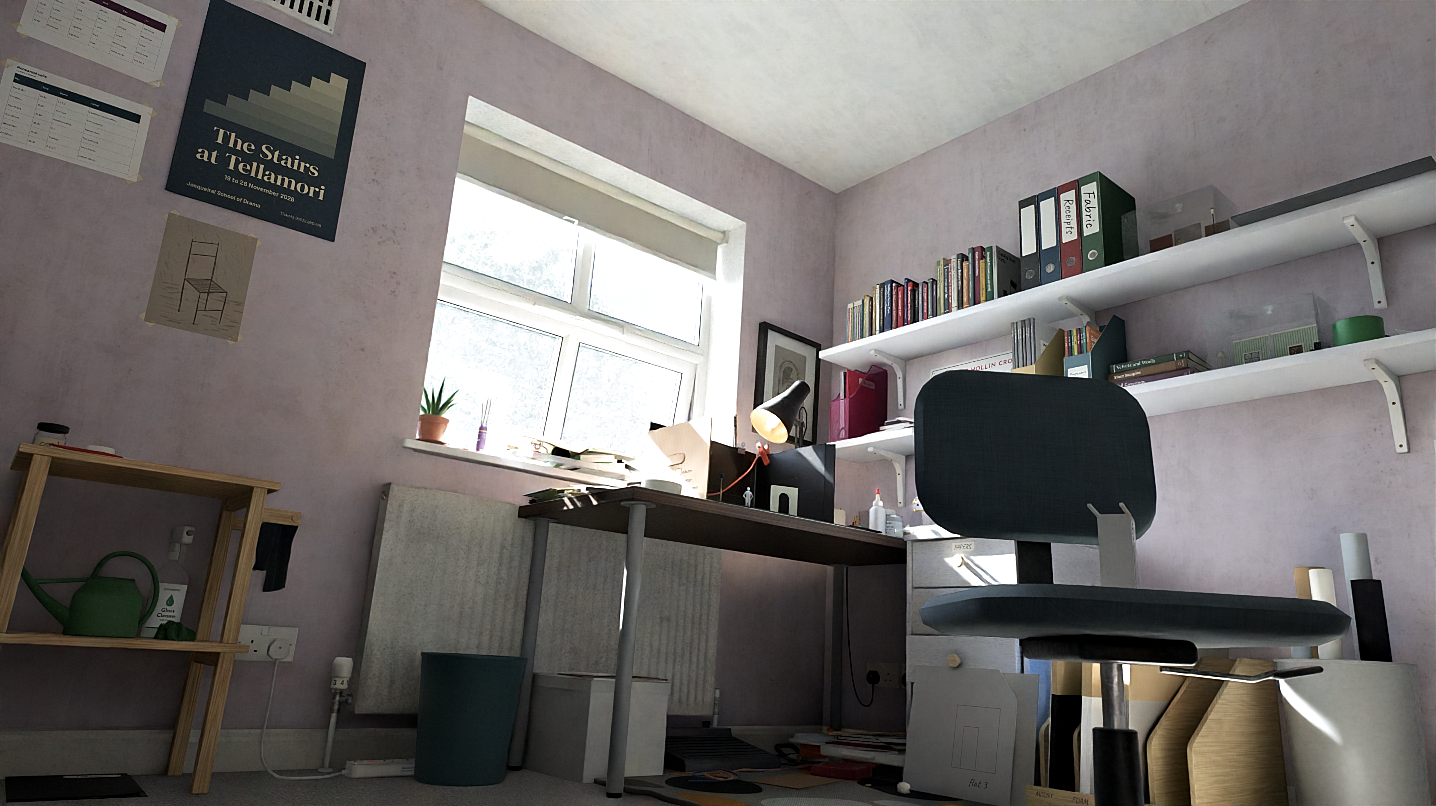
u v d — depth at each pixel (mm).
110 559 2083
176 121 2334
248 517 1993
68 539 2038
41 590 1835
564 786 2220
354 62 2679
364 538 2466
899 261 3701
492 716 2185
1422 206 2220
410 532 2462
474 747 2151
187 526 2067
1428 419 2217
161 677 2108
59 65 2184
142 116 2283
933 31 3017
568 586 2759
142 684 2082
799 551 3093
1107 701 1143
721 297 3689
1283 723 2310
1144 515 1431
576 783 2281
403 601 2420
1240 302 2623
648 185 3421
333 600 2386
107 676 2042
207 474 1952
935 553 2666
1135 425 1479
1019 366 2872
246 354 2349
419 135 2780
